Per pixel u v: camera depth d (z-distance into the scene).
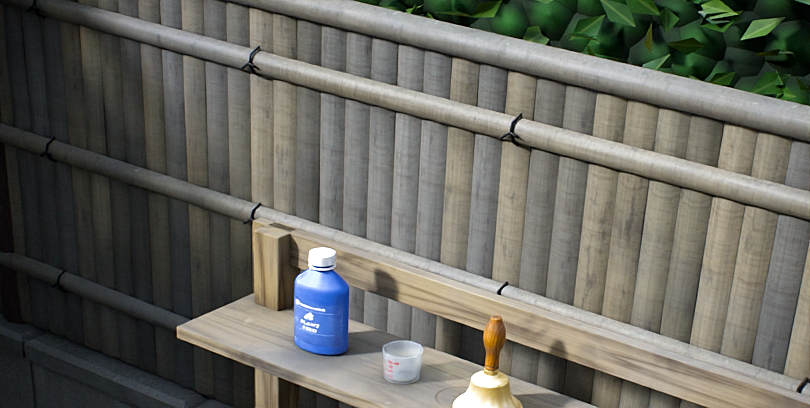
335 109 2.369
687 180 2.045
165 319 2.781
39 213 2.900
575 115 2.123
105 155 2.723
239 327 2.197
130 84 2.604
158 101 2.587
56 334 3.025
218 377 2.786
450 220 2.327
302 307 2.106
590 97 2.103
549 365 2.332
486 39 2.146
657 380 1.937
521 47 2.119
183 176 2.629
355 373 2.092
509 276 2.308
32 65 2.727
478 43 2.149
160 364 2.866
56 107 2.737
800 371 2.086
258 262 2.227
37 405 3.104
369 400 2.030
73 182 2.798
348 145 2.384
